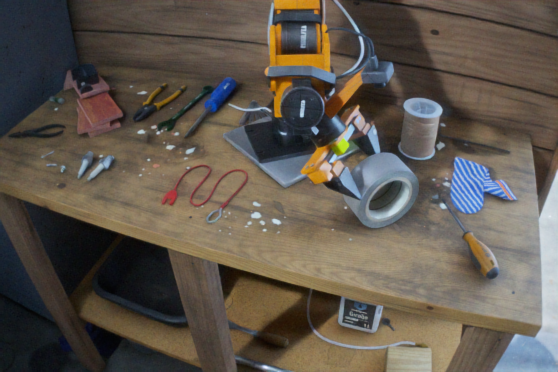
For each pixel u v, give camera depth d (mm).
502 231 772
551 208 2110
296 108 620
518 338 1564
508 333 681
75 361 1526
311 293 1409
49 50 1233
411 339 1267
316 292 1412
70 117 1100
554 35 869
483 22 919
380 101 1125
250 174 906
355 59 1082
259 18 1101
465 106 1051
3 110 1119
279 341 1247
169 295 1402
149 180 898
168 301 1384
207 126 1042
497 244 748
